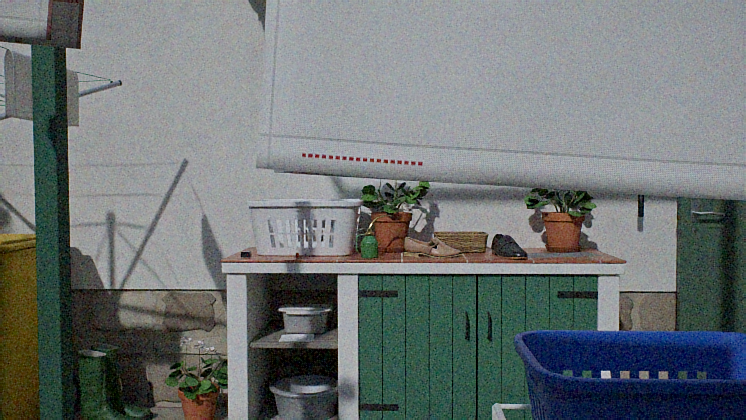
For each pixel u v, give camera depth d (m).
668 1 0.429
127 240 3.538
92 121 3.522
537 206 3.178
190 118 3.496
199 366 3.389
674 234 3.401
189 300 3.542
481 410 2.955
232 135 3.489
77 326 3.579
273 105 0.443
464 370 2.952
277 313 3.519
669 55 0.431
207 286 3.528
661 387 1.123
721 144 0.431
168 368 3.565
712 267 3.266
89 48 3.507
